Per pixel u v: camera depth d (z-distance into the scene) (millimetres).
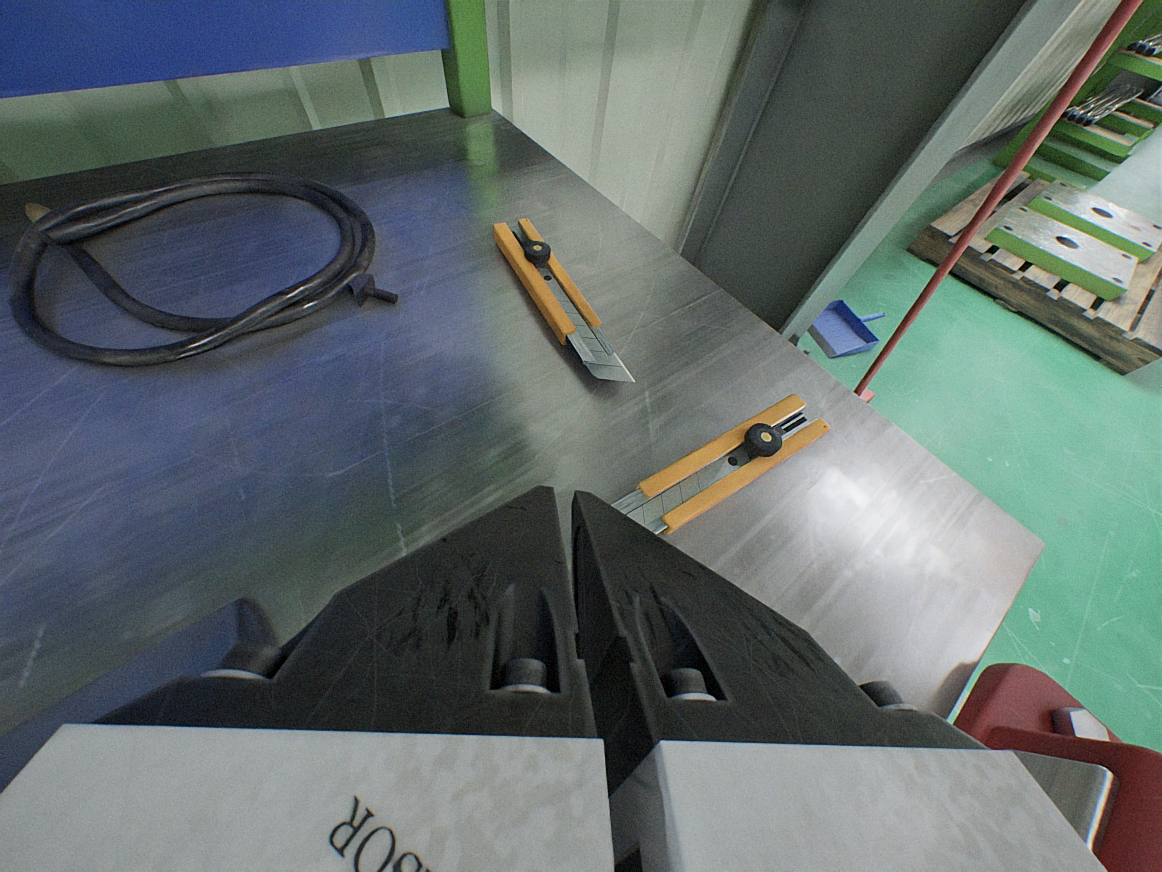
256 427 233
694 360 297
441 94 617
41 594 179
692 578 68
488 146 434
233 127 503
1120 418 1494
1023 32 622
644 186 1045
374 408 248
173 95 456
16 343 246
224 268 297
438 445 239
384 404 250
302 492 216
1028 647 1016
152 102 452
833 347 1530
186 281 287
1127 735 933
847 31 827
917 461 269
